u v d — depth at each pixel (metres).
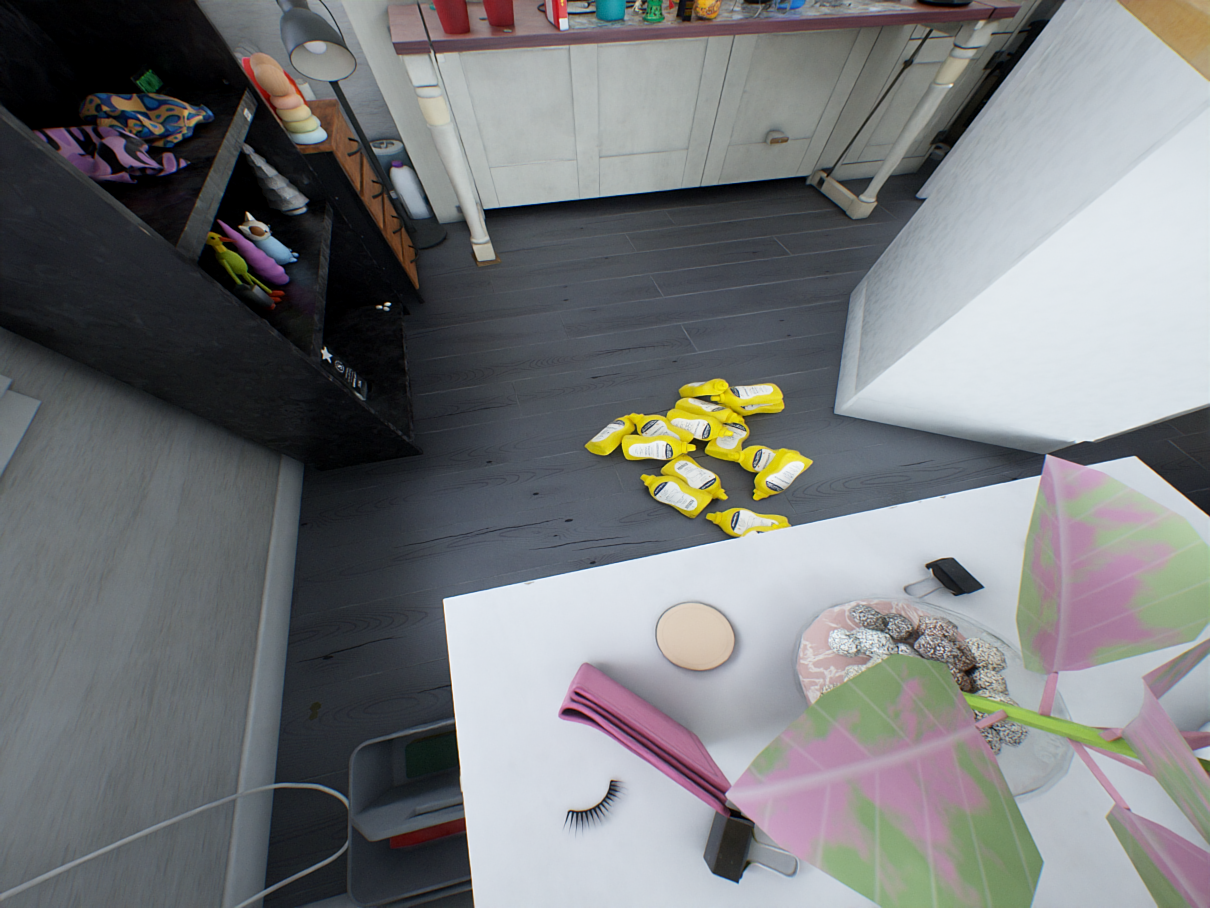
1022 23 1.581
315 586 0.977
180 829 0.614
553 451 1.187
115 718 0.578
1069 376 0.894
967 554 0.345
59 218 0.437
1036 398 0.981
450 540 1.039
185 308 0.571
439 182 1.696
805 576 0.335
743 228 1.843
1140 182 0.557
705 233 1.820
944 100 1.810
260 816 0.731
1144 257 0.640
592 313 1.522
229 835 0.678
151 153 0.671
